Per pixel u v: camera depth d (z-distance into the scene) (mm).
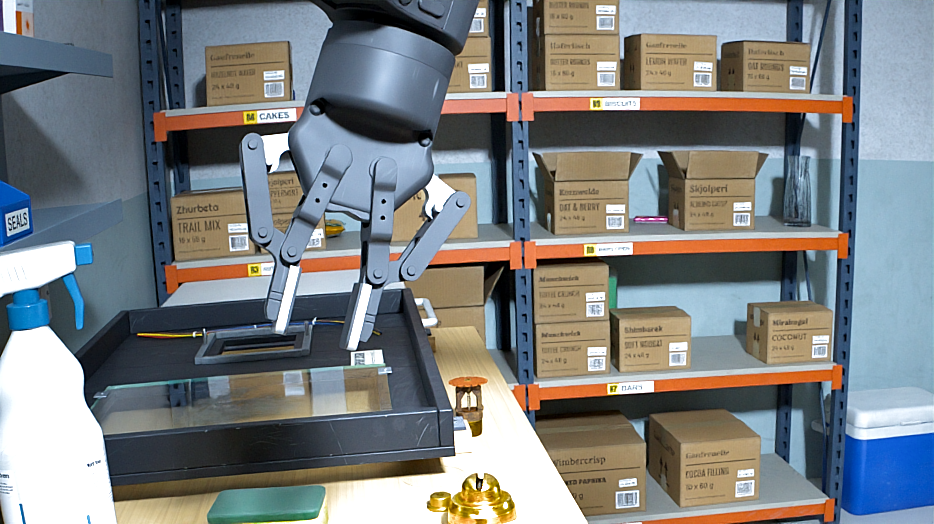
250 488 1009
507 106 2645
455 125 3066
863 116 3376
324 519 904
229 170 2935
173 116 2441
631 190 3267
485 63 2626
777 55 2848
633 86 2812
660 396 3511
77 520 820
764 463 3558
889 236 3536
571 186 2827
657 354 3008
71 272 782
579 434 3153
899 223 3530
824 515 3272
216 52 2441
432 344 1541
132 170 2369
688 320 2997
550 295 2877
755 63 2841
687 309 3439
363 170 572
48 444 793
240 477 1039
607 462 3072
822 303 3552
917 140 3450
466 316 2876
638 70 2755
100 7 2014
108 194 2119
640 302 3391
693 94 2759
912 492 3455
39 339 777
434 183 596
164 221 2513
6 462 785
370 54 539
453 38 562
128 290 2301
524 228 2762
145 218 2520
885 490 3417
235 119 2484
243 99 2498
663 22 3119
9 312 766
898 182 3481
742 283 3458
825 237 2985
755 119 3291
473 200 2790
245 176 545
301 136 554
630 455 3080
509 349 3282
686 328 3003
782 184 3383
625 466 3088
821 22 3239
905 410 3346
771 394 3611
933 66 3379
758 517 3220
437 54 558
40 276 767
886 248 3547
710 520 3181
